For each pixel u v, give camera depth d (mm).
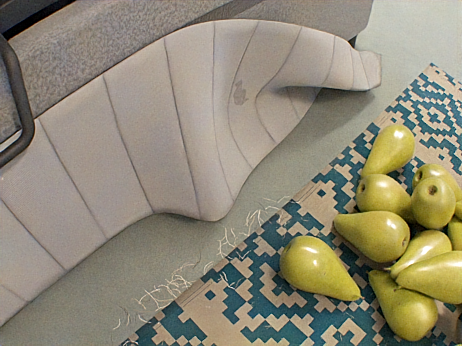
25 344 442
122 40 324
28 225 369
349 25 648
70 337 451
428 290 387
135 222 542
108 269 504
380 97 668
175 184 468
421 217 450
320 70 513
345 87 559
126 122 394
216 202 472
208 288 486
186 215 496
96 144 383
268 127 595
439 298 385
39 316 465
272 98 595
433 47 765
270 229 527
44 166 340
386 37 777
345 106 655
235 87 510
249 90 539
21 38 268
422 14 847
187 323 460
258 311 465
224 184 484
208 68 409
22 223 360
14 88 244
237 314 464
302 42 481
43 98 300
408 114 641
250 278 490
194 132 417
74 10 284
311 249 438
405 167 578
